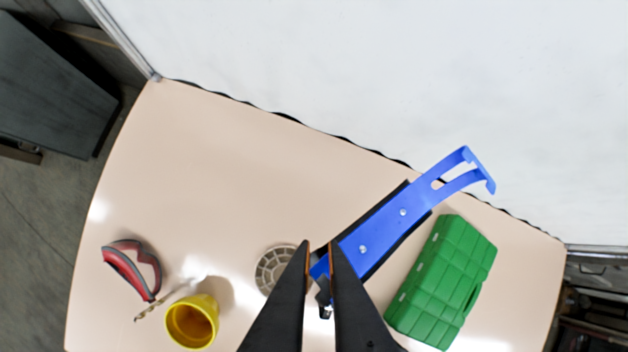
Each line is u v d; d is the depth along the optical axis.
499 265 0.514
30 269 0.832
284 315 0.096
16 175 0.918
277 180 0.476
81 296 0.352
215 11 0.237
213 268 0.424
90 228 0.390
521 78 0.169
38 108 0.574
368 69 0.265
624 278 0.597
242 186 0.463
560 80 0.142
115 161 0.429
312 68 0.306
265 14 0.226
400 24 0.184
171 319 0.326
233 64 0.357
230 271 0.428
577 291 1.414
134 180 0.429
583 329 0.988
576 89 0.136
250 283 0.429
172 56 0.387
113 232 0.400
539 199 0.383
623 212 0.228
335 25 0.213
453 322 0.398
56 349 0.755
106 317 0.355
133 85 1.132
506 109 0.223
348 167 0.502
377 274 0.467
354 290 0.113
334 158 0.501
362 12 0.184
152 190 0.433
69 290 0.882
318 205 0.478
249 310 0.417
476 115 0.257
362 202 0.492
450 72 0.212
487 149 0.310
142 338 0.363
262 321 0.092
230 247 0.437
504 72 0.178
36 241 0.884
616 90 0.101
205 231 0.436
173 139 0.459
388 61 0.241
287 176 0.480
